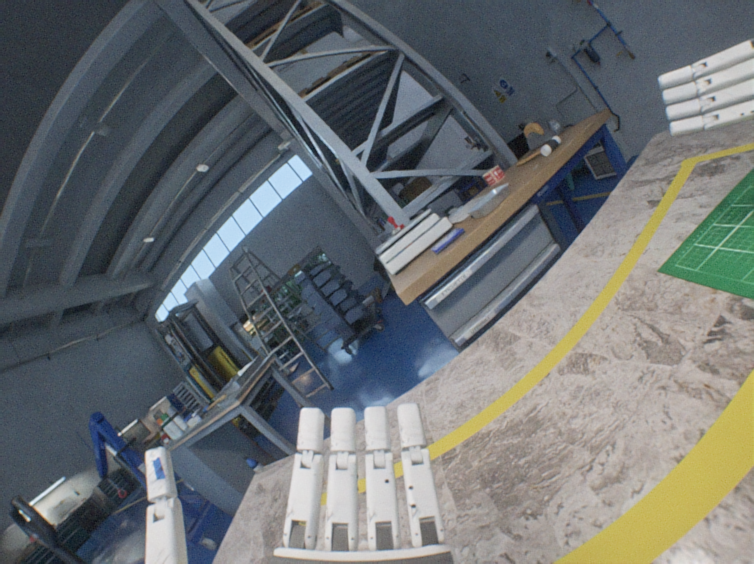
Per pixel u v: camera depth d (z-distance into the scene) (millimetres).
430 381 456
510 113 3094
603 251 337
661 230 233
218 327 5733
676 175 259
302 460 107
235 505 1193
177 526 57
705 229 162
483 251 693
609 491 98
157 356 9391
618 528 75
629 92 1267
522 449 197
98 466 1112
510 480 172
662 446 91
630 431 120
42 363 4069
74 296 4896
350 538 67
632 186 369
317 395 2913
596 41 1194
